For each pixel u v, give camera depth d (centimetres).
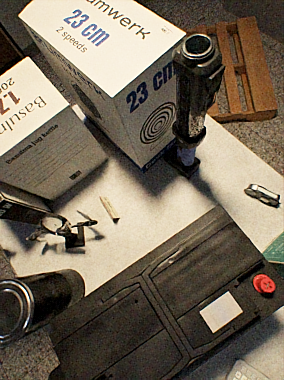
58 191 56.5
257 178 52.7
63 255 54.3
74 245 53.9
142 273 33.1
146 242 52.2
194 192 54.0
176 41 30.1
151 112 38.3
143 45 30.7
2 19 154.2
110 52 31.3
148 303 31.1
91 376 29.5
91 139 49.1
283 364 41.8
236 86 135.3
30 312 32.4
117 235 53.8
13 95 40.4
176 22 172.6
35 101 39.2
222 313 29.4
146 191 55.9
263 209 50.5
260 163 53.7
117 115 33.6
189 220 52.2
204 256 31.8
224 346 30.2
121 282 34.6
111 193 57.2
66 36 33.6
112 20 33.1
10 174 41.4
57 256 54.5
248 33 145.6
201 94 26.5
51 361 116.2
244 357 43.0
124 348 29.9
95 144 51.4
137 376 28.7
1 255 137.8
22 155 39.8
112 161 59.9
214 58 23.2
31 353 118.8
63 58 33.7
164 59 30.8
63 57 33.3
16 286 33.7
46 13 35.8
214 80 24.8
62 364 30.4
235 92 134.2
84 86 36.4
